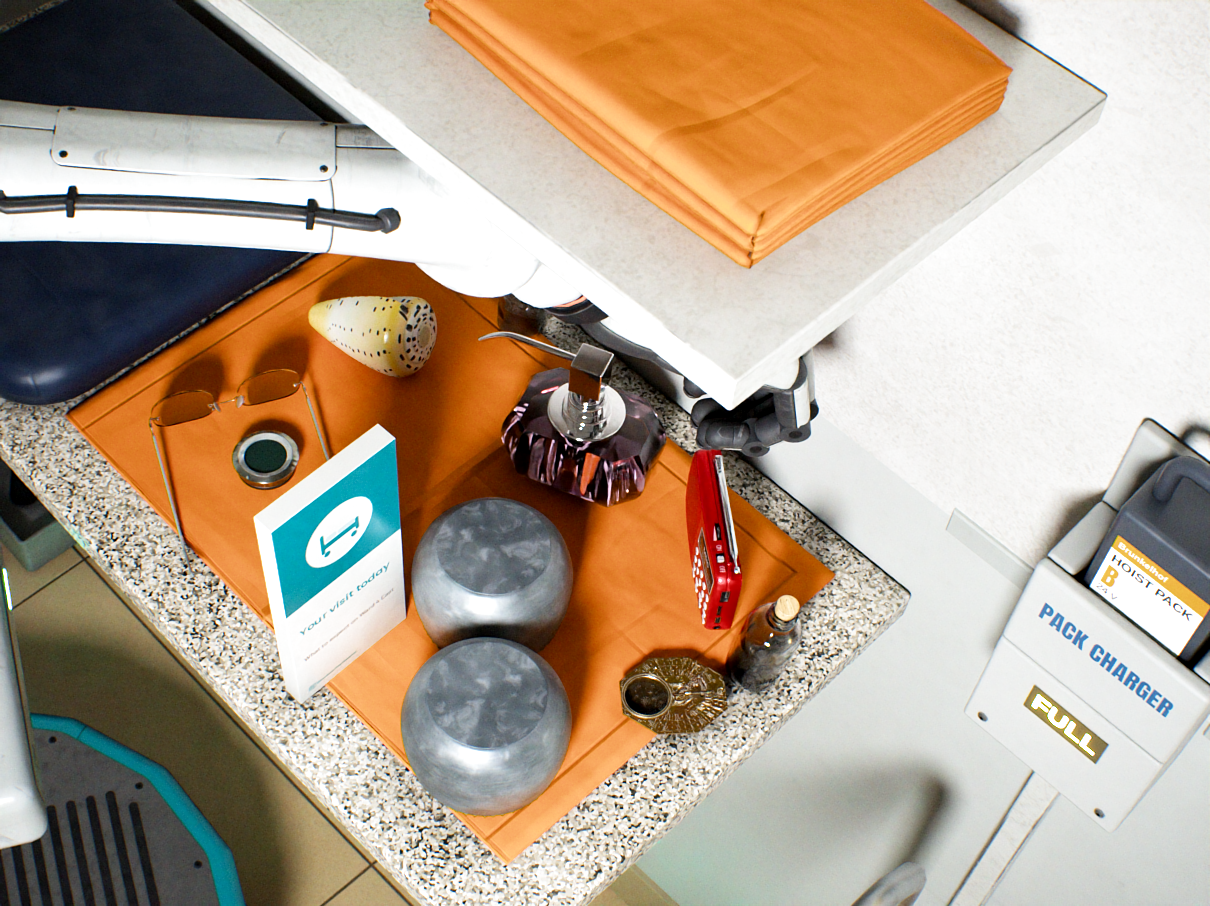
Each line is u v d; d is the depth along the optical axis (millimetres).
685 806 1126
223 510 1233
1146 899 1236
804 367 990
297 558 1018
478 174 786
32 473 1242
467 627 1125
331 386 1312
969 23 890
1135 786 1025
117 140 816
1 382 1257
